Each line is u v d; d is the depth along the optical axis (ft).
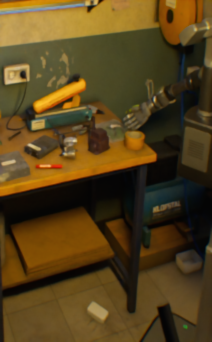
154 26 9.461
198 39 5.459
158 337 7.201
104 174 7.524
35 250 8.873
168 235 10.145
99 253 9.008
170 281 9.470
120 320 8.634
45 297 9.144
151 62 9.712
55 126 8.464
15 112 8.614
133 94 9.808
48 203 9.932
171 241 9.973
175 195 9.736
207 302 5.919
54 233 9.303
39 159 7.513
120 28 9.203
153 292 9.219
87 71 9.250
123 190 10.062
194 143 5.650
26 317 8.724
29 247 8.950
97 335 8.351
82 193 10.164
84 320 8.645
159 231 10.267
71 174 7.161
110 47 9.260
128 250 9.744
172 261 9.975
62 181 7.143
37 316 8.741
